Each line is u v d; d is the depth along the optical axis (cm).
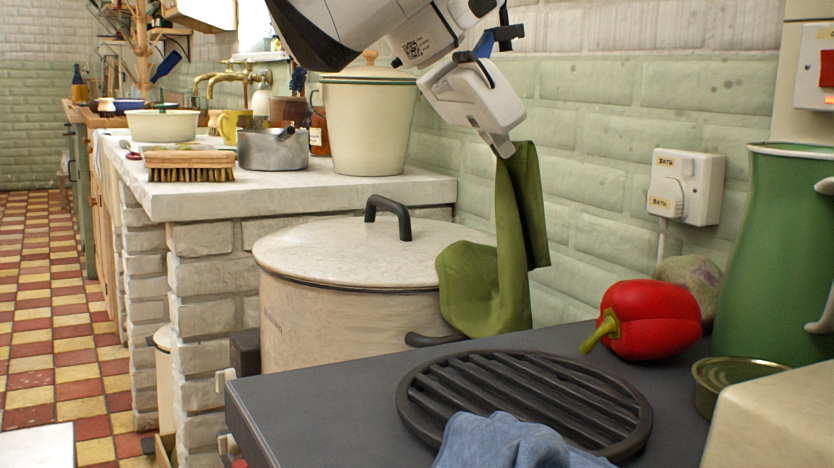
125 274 214.1
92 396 242.7
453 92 79.5
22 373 258.5
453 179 140.7
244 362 95.5
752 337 57.8
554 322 117.0
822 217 54.8
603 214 105.1
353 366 59.7
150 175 126.3
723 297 61.1
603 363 61.6
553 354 58.7
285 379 56.9
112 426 222.8
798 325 55.5
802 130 74.9
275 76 246.9
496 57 126.9
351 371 58.7
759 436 35.9
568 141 110.6
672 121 92.1
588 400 50.7
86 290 356.7
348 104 135.3
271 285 88.2
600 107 104.0
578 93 107.7
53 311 324.8
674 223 92.9
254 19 289.7
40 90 624.6
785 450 34.6
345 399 53.7
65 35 625.3
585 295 109.7
